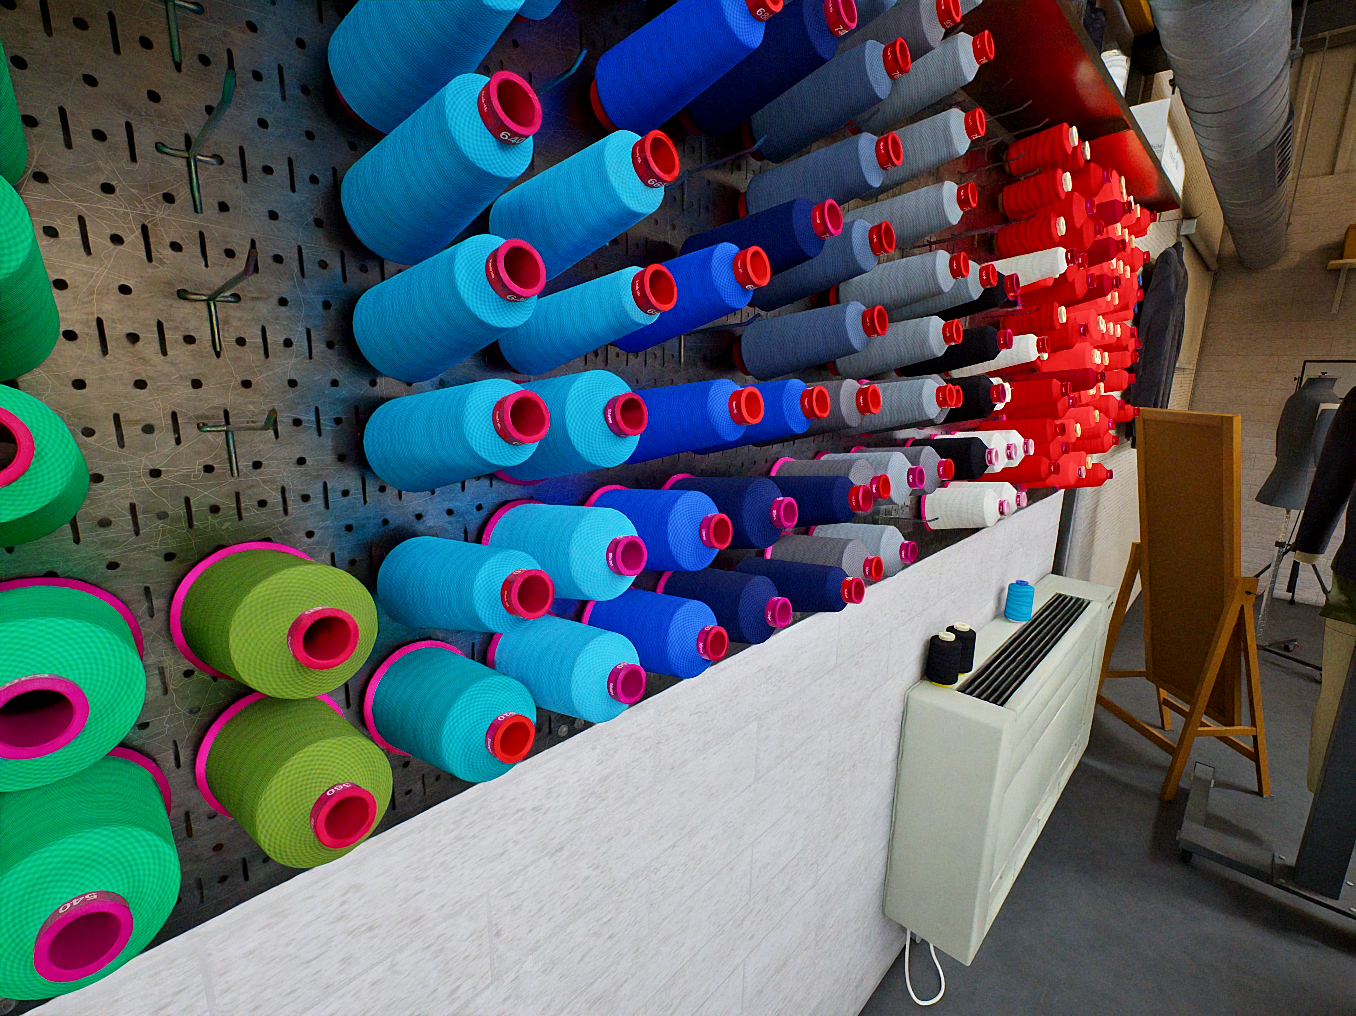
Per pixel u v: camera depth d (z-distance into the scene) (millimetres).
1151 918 1773
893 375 1033
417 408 376
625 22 546
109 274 336
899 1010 1506
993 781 1259
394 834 536
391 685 457
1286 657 3277
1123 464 2852
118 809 302
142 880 284
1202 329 4396
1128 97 1940
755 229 545
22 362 281
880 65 562
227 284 332
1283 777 2410
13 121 256
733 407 478
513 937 652
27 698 310
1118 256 1688
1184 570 2321
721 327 617
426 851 560
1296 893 1711
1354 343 3948
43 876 264
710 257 462
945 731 1313
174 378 363
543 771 646
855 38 660
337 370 425
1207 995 1555
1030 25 883
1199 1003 1535
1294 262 4076
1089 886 1880
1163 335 2364
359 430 460
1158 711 2870
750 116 581
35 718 274
